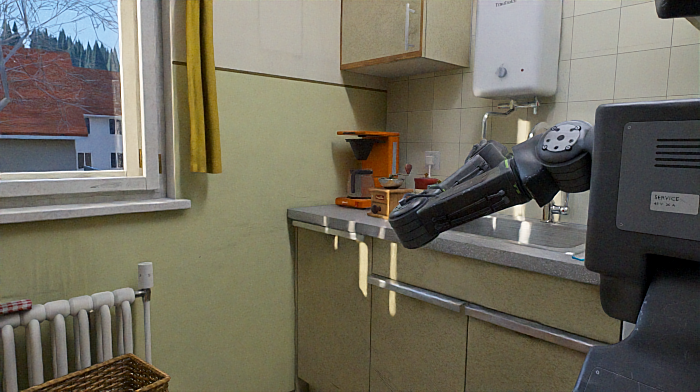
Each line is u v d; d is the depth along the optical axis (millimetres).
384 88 2270
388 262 1569
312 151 1996
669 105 559
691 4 609
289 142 1909
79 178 1447
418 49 1724
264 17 1776
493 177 796
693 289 561
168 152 1624
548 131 766
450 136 2024
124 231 1496
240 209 1781
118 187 1515
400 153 2245
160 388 1159
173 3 1536
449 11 1802
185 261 1648
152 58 1550
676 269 587
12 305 1220
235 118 1730
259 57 1777
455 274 1369
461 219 841
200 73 1525
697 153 537
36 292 1344
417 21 1719
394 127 2263
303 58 1919
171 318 1632
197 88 1518
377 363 1642
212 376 1765
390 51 1827
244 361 1858
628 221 601
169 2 1533
